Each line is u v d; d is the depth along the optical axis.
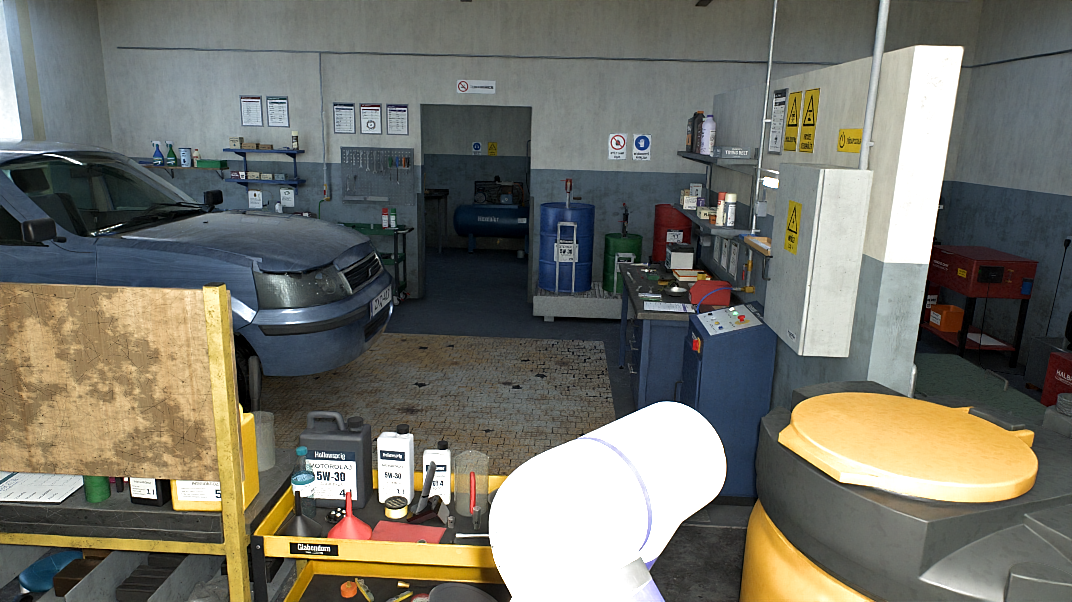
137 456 1.841
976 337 6.328
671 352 4.229
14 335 1.778
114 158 5.051
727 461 3.628
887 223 2.363
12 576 2.085
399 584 2.227
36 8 6.577
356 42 7.367
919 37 7.095
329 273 4.092
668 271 5.290
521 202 11.126
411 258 7.883
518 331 6.786
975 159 7.021
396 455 2.078
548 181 7.610
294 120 7.587
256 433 2.470
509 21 7.247
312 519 2.029
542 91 7.393
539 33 7.260
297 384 5.256
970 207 7.078
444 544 1.821
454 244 11.430
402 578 2.285
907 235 2.353
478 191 10.792
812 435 1.567
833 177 2.495
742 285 4.258
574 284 7.270
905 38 7.104
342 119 7.556
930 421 1.663
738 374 3.516
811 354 2.650
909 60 2.250
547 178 7.603
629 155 7.504
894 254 2.370
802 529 1.544
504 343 6.398
